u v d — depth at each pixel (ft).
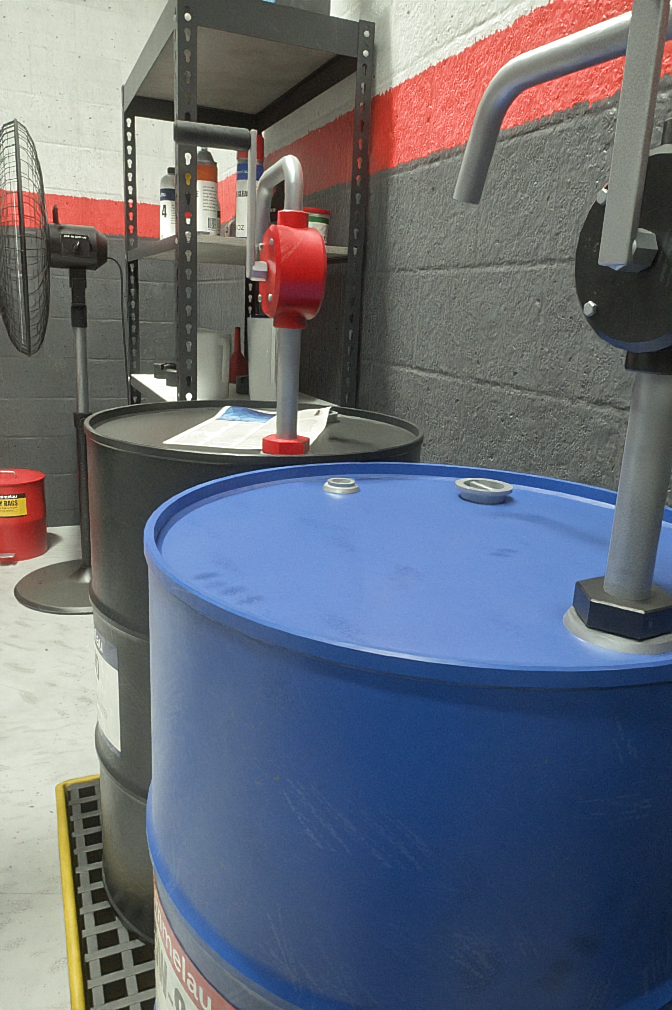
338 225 6.086
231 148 3.075
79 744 6.646
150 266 12.339
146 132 11.798
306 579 1.952
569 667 1.404
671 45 2.961
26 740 6.666
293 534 2.330
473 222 4.302
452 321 4.571
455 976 1.599
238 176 5.619
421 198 4.831
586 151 3.429
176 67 4.754
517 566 2.138
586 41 1.646
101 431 3.932
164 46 5.652
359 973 1.643
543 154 3.706
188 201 6.527
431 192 4.712
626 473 1.629
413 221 4.945
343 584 1.929
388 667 1.432
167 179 6.963
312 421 4.486
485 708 1.431
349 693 1.486
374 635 1.637
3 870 5.158
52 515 12.730
